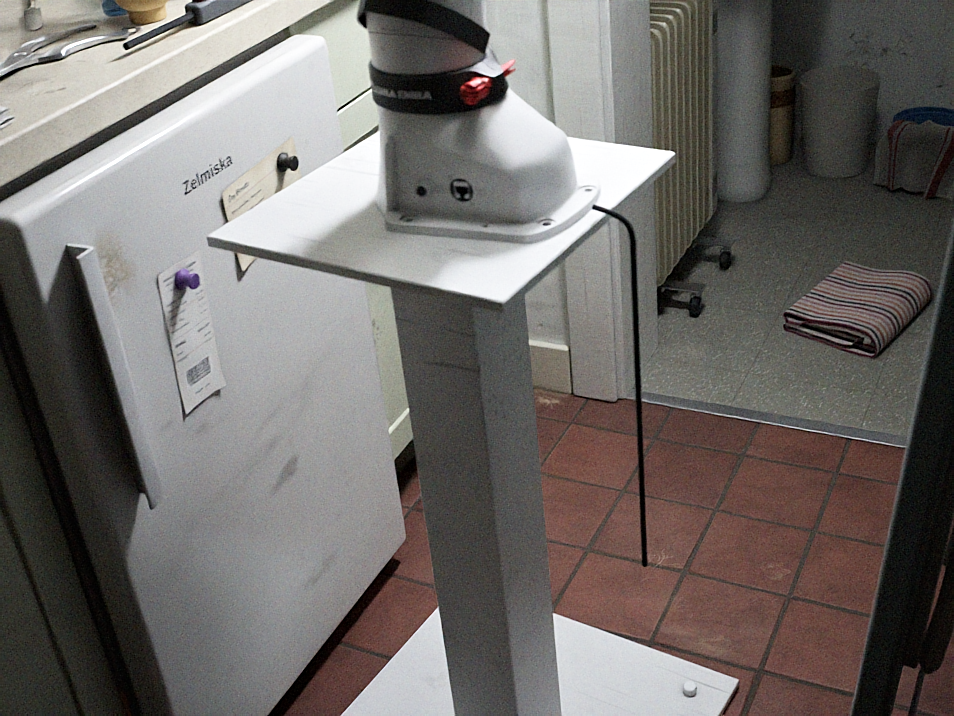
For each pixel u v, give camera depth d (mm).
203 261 1400
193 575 1473
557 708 1631
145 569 1391
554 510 2060
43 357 1224
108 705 1462
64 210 1199
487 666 1515
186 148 1345
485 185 1145
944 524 1179
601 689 1699
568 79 2012
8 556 1293
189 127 1344
